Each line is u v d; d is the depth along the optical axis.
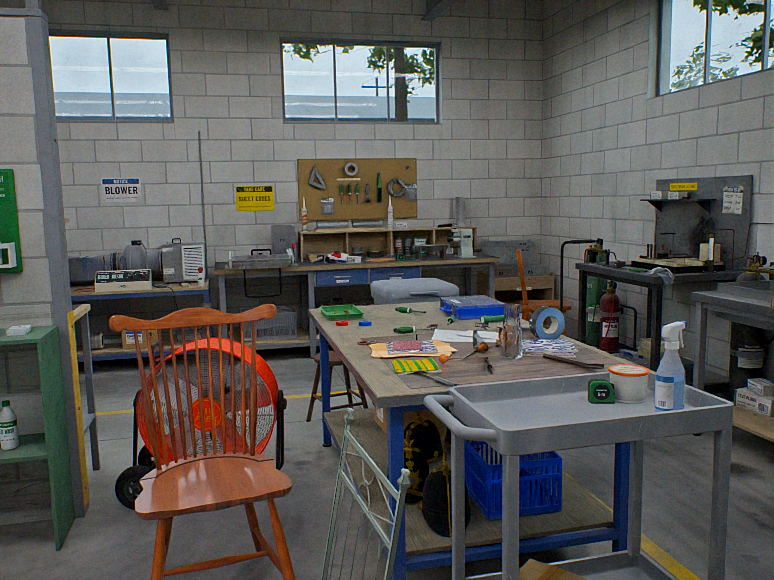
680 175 4.945
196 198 6.312
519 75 6.896
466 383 2.239
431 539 2.397
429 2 6.480
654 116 5.206
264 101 6.345
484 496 2.558
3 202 2.826
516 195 7.056
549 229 6.987
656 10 5.206
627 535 2.304
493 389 2.098
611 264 4.963
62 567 2.652
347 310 3.619
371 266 6.008
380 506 2.662
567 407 2.023
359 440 3.394
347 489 3.308
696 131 4.755
